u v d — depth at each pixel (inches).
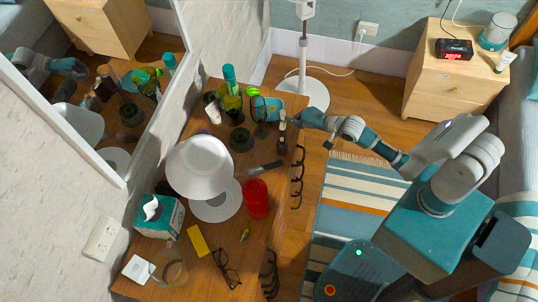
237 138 55.87
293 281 78.42
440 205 29.63
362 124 48.58
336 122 49.84
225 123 59.78
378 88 102.21
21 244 32.58
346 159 91.95
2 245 30.55
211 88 63.26
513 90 76.57
